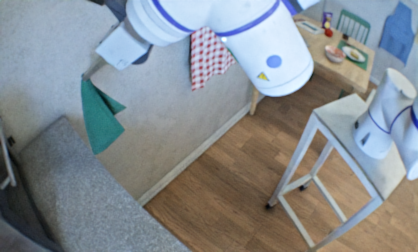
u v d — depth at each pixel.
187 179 1.597
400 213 1.334
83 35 0.615
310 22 1.756
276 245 1.291
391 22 1.818
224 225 1.386
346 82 1.253
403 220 1.281
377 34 2.136
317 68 1.350
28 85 0.526
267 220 1.408
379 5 1.843
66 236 0.434
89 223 0.469
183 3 0.227
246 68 0.309
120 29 0.272
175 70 1.087
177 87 1.169
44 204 0.479
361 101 0.896
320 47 1.423
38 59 0.516
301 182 1.362
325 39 1.536
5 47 0.379
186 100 1.291
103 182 0.548
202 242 1.306
